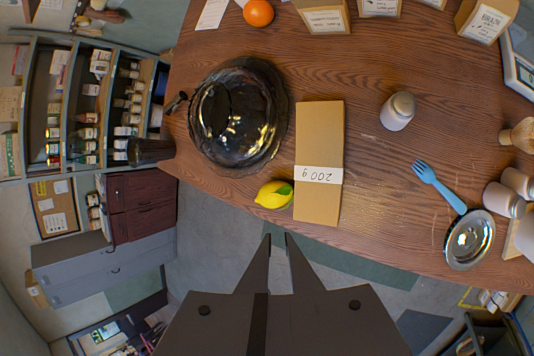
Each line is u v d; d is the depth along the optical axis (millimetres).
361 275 1152
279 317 69
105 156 1207
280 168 426
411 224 292
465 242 220
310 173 361
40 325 638
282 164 422
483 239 197
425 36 228
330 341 52
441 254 255
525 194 99
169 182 1871
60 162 906
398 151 299
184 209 2053
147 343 2666
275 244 1491
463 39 178
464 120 217
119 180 1363
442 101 238
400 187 302
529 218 101
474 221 213
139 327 3963
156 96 1883
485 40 133
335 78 342
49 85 819
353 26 303
